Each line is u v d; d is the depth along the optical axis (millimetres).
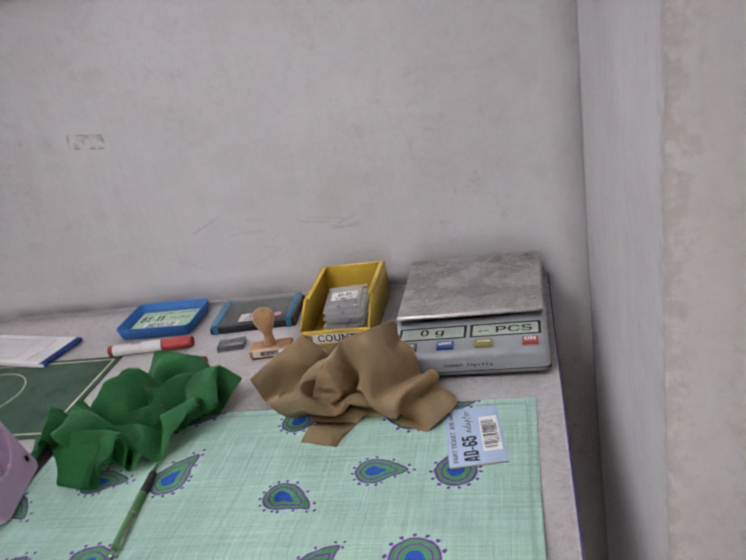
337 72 1053
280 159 1127
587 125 927
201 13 1047
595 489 1316
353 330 1018
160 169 1168
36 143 1183
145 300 1288
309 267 1205
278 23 1036
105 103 1133
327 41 1036
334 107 1076
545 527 667
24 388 1091
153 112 1126
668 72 398
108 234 1238
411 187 1113
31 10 1086
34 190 1223
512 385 876
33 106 1155
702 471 511
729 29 385
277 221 1176
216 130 1123
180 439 896
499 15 984
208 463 841
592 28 771
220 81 1087
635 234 565
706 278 447
